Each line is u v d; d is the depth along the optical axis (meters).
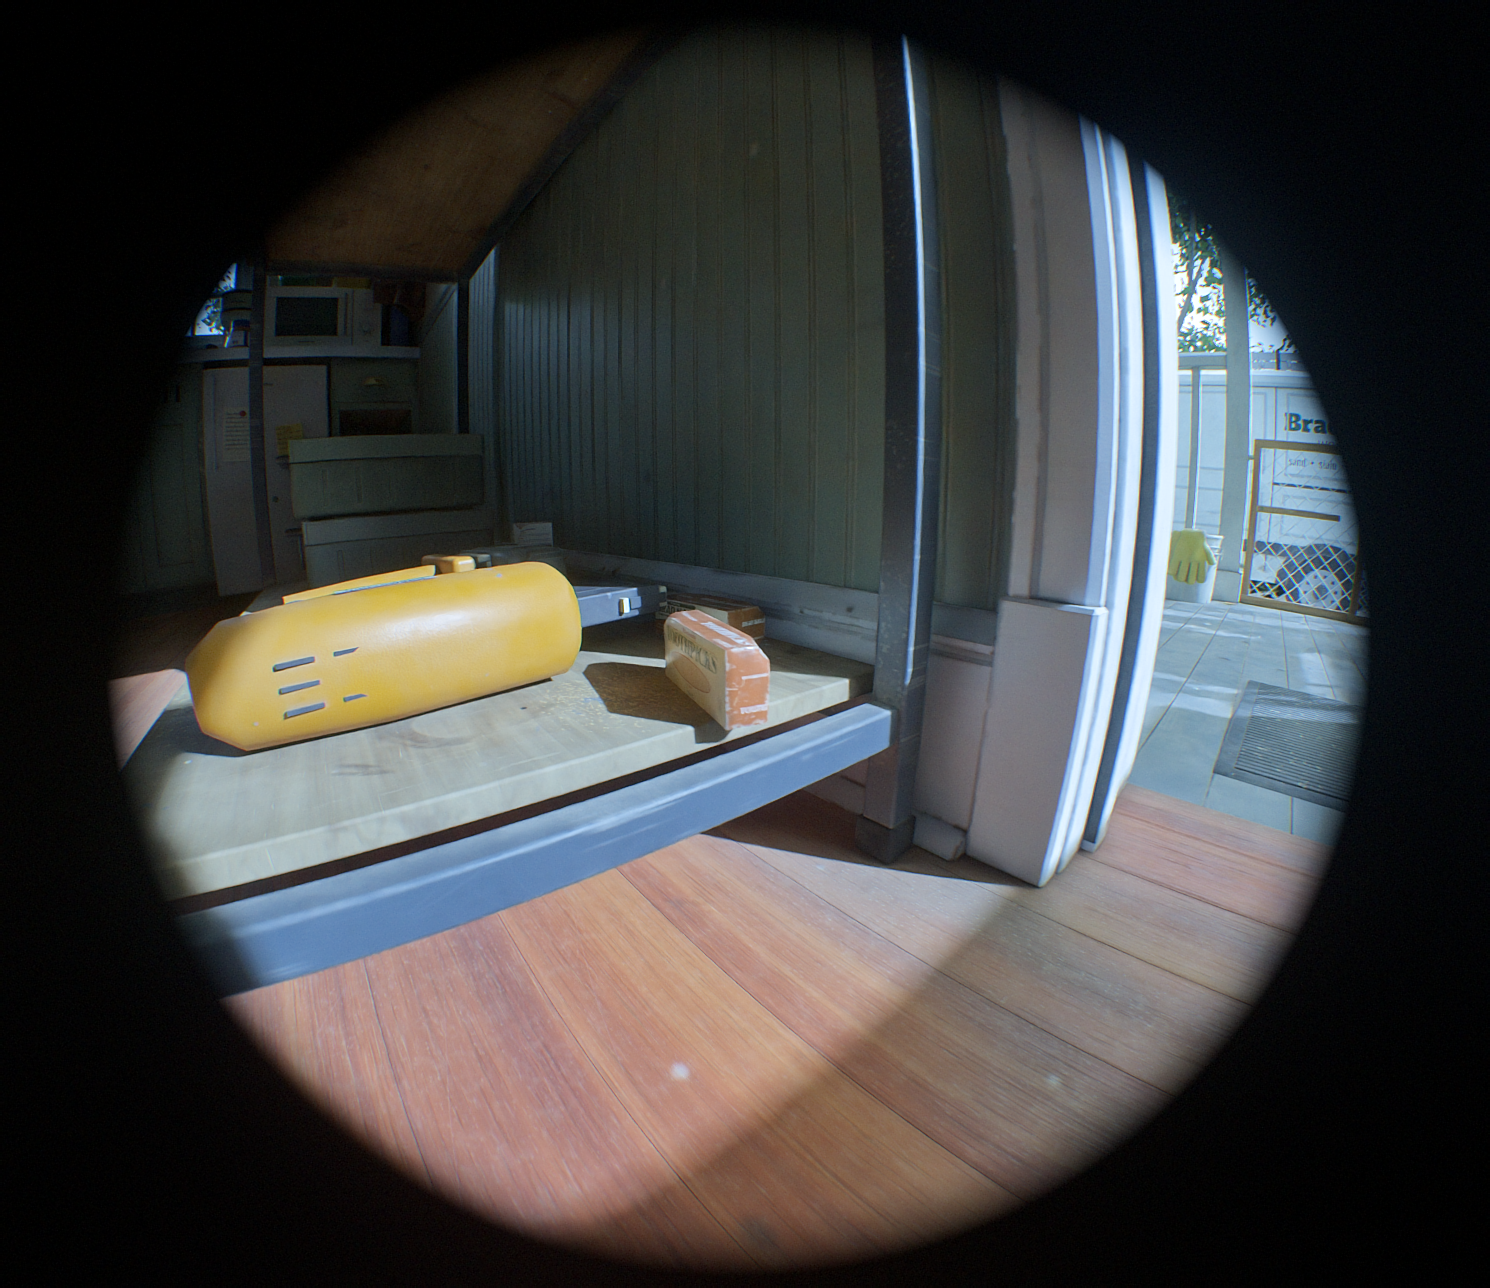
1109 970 0.268
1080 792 0.345
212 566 1.536
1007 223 0.306
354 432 2.198
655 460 0.679
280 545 1.658
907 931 0.322
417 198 0.740
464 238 0.922
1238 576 1.604
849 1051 0.239
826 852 0.411
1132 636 0.342
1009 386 0.337
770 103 0.428
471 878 0.196
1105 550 0.301
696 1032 0.252
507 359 1.057
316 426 1.654
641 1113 0.205
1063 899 0.336
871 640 0.443
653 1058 0.236
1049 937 0.303
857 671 0.390
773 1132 0.197
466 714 0.306
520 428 1.037
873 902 0.352
